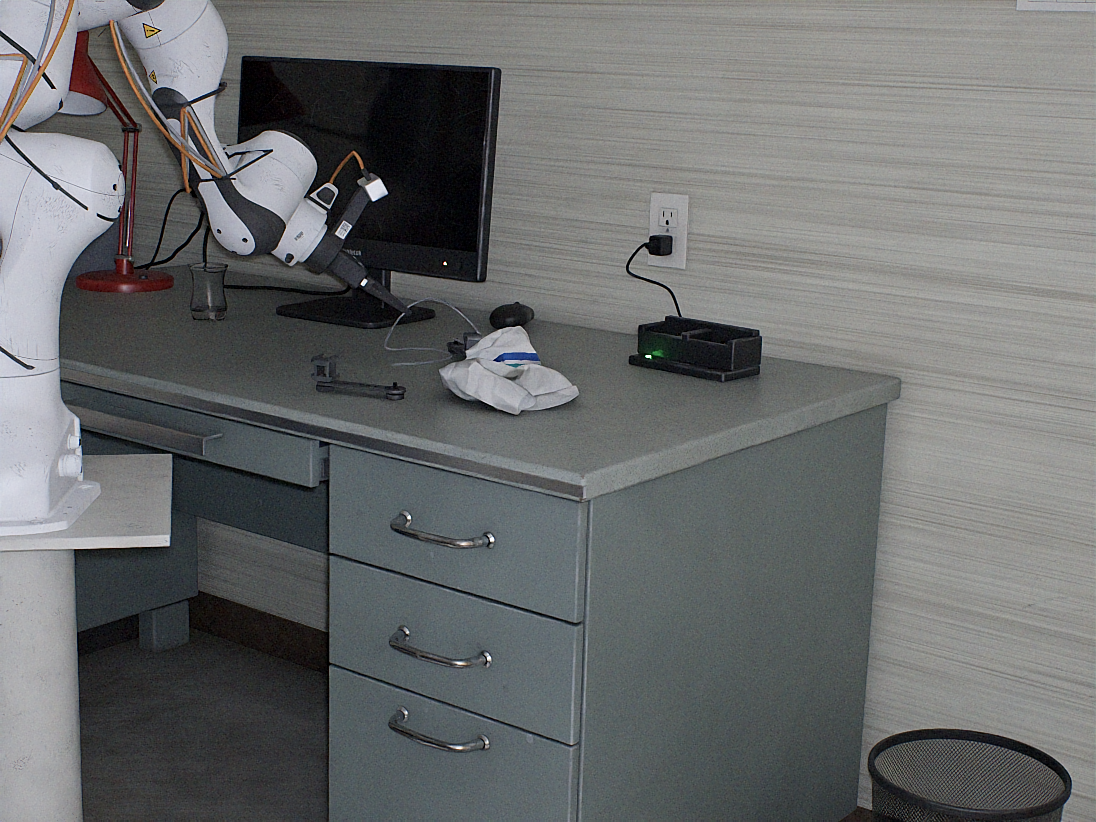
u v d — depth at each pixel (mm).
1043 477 2330
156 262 3280
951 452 2408
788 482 2232
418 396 2207
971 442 2387
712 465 2072
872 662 2539
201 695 3154
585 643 1918
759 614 2227
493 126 2596
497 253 2857
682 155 2605
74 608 1882
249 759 2888
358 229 2744
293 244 2329
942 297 2380
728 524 2126
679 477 2016
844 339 2484
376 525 2066
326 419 2075
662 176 2633
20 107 1710
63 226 1743
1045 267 2283
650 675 2035
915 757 2365
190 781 2798
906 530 2471
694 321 2464
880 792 2328
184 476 3301
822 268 2488
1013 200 2295
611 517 1915
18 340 1766
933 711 2490
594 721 1954
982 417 2371
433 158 2651
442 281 2942
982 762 2454
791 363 2508
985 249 2330
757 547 2194
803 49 2452
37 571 1818
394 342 2575
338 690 2153
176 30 2056
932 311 2392
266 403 2141
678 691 2093
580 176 2728
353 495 2082
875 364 2460
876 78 2389
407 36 2904
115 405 2339
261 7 3107
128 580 3271
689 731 2130
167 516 1788
